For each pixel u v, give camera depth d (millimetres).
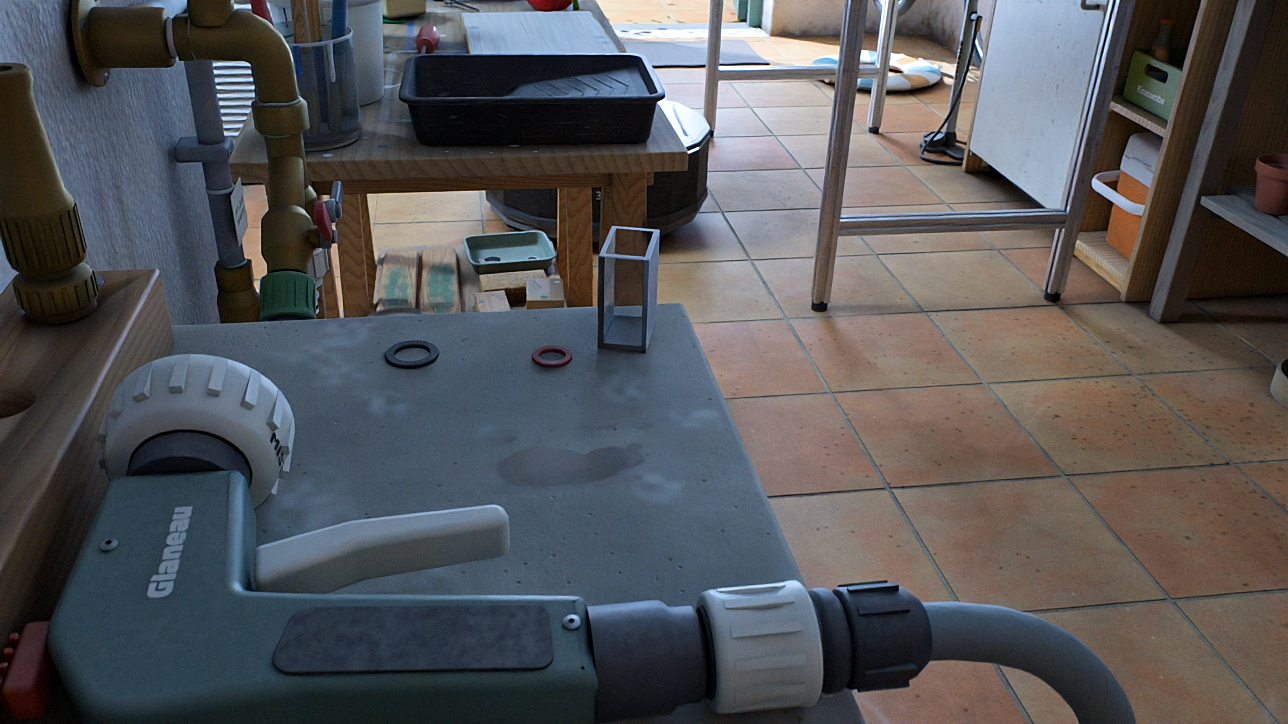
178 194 916
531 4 1652
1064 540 1781
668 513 403
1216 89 2247
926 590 1666
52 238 419
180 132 933
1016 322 2461
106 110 735
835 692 316
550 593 363
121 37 680
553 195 2663
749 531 395
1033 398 2172
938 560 1729
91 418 387
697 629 307
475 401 468
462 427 450
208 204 1018
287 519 395
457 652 297
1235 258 2550
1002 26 3046
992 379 2234
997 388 2203
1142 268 2525
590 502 408
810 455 1977
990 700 1477
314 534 337
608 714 302
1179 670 1535
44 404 383
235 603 310
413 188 1212
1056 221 2463
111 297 457
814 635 304
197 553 324
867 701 1469
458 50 1443
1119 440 2045
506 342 515
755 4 4941
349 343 510
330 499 406
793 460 1962
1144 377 2256
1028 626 327
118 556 322
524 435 446
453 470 423
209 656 295
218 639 300
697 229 2892
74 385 395
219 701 286
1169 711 1469
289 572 327
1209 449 2026
